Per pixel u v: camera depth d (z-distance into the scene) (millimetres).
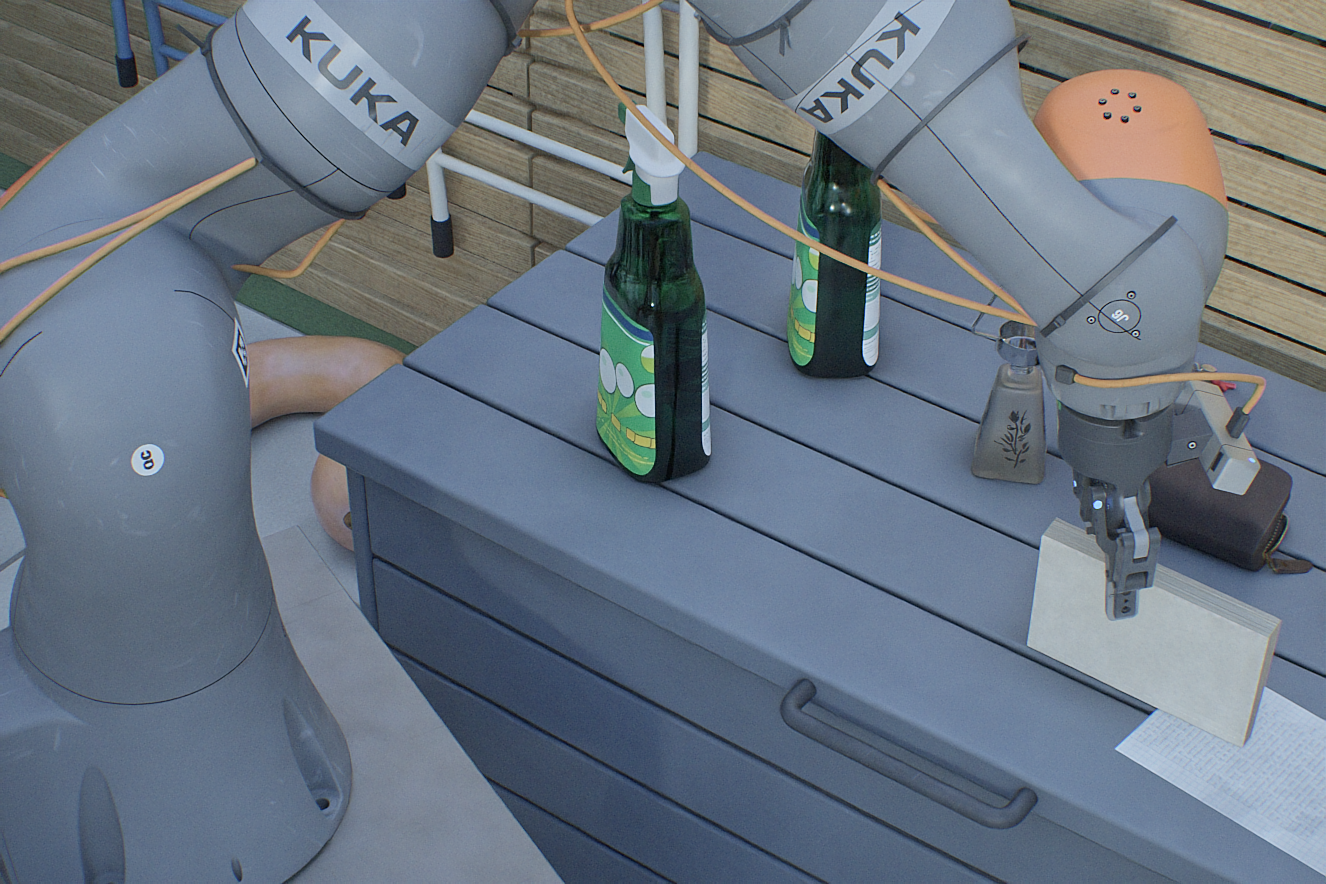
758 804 1675
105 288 1151
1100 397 1324
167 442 1157
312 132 1153
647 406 1646
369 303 2706
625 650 1679
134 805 1325
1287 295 1893
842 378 1805
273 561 1640
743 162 2210
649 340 1613
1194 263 1219
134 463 1152
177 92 1181
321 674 1544
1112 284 1215
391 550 1807
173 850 1340
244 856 1361
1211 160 1258
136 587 1212
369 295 2702
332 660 1555
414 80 1157
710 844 1740
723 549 1631
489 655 1796
